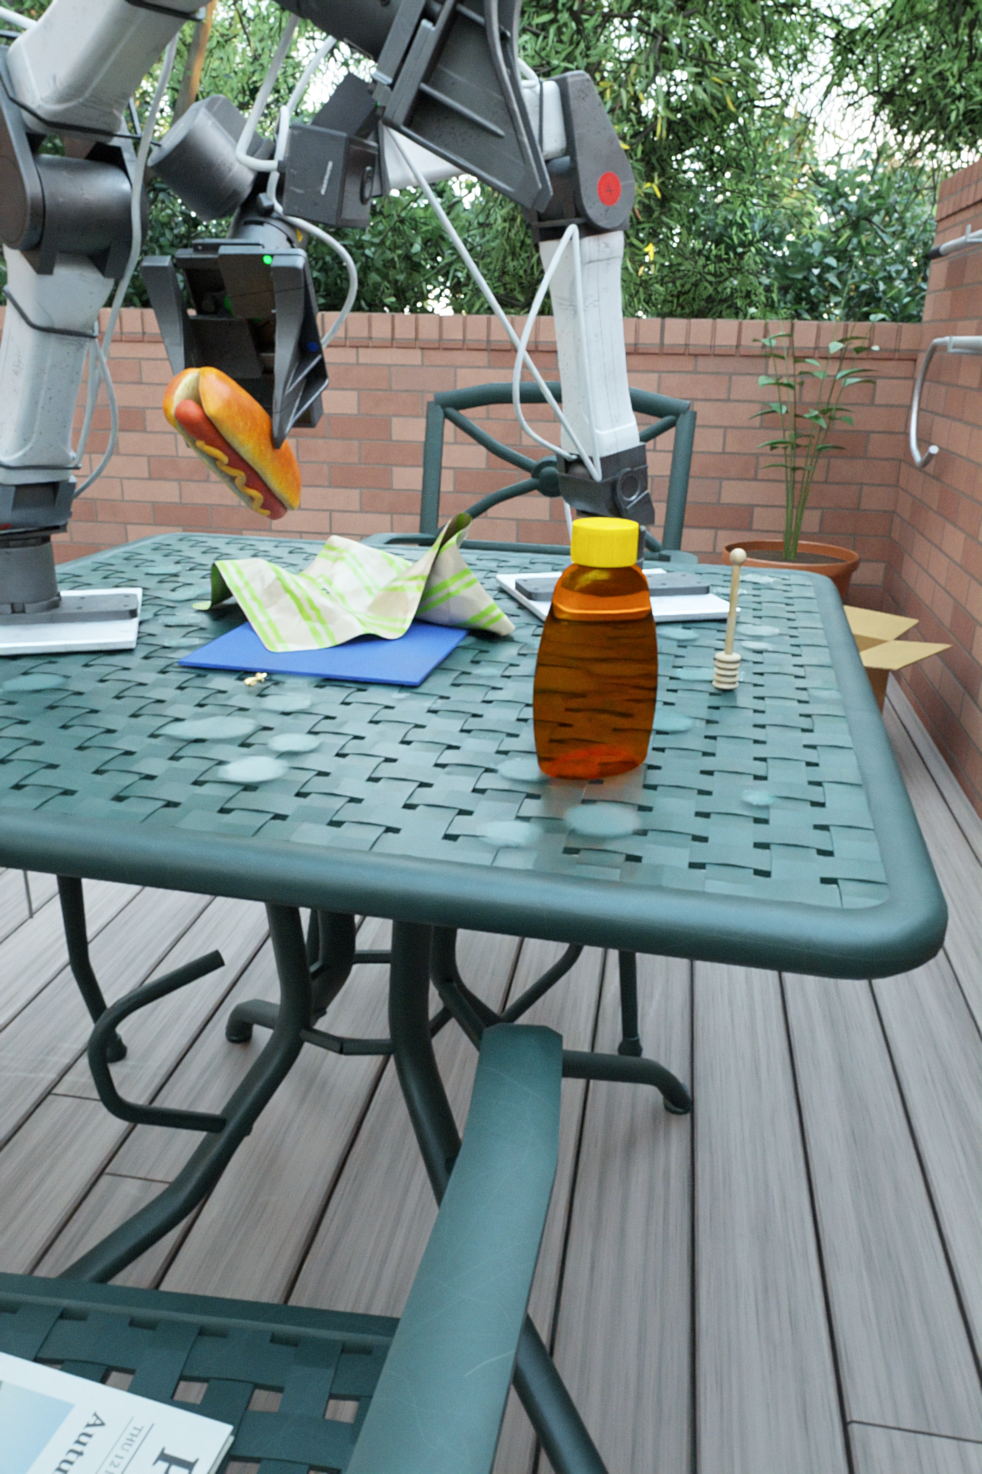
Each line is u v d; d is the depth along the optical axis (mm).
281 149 771
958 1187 1349
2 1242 1238
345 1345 644
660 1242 1256
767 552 3545
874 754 733
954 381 2949
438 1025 1086
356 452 3862
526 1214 427
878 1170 1374
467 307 8559
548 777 694
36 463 893
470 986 1744
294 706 799
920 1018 1687
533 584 1118
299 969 1050
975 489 2658
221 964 1014
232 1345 639
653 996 1727
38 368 827
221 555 1342
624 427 1047
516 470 3789
